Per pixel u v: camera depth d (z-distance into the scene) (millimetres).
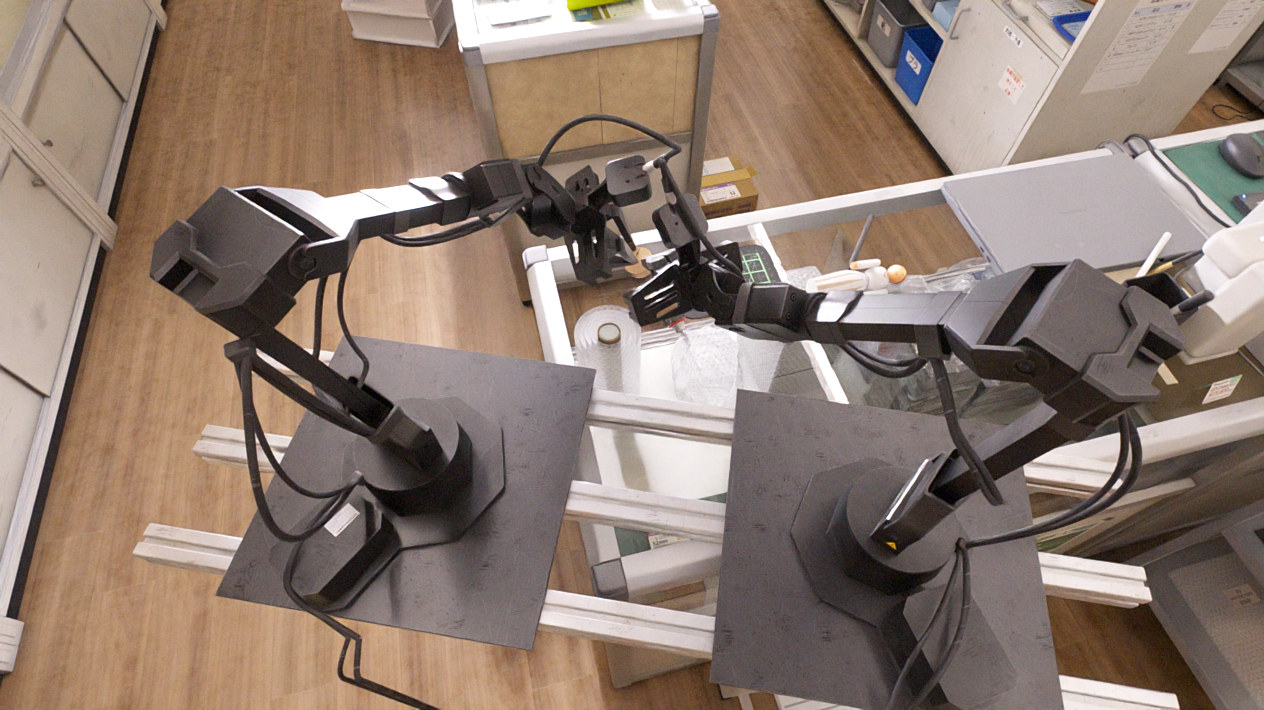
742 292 630
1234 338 948
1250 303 888
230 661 1614
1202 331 959
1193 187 1210
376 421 677
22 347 1851
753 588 772
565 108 1633
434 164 2591
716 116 2762
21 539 1702
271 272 453
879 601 757
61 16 2329
